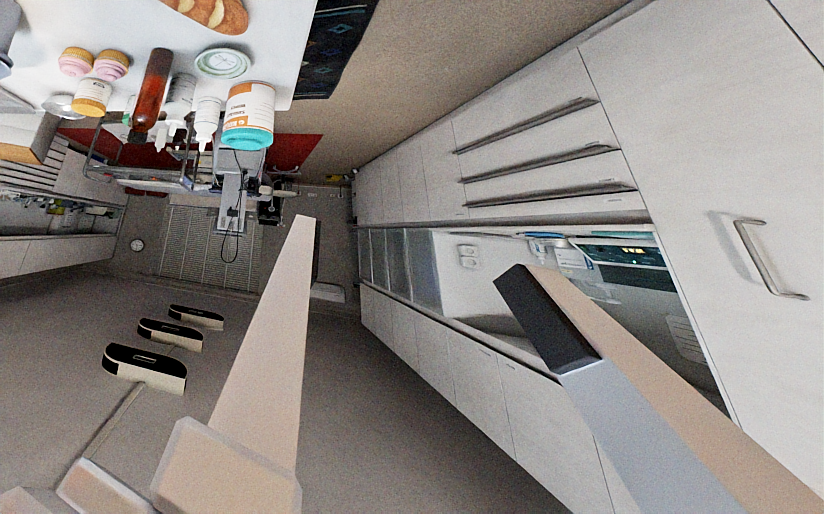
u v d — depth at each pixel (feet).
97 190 14.744
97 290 12.655
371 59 4.563
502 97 4.471
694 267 2.370
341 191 15.306
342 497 3.840
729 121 2.255
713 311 2.254
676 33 2.594
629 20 2.948
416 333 6.233
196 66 1.568
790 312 1.931
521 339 4.859
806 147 1.925
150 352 6.799
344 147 9.051
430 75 4.809
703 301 2.308
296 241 0.306
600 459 2.879
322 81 5.335
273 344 0.201
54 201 14.000
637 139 2.804
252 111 1.658
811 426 1.827
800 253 1.914
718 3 2.362
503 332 5.088
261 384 0.177
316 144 9.065
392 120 6.705
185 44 1.476
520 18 3.472
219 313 11.310
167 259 15.817
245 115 1.656
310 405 5.845
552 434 3.342
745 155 2.166
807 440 1.836
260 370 0.184
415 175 6.824
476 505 3.948
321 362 7.914
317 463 4.369
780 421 1.934
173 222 17.194
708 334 2.268
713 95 2.347
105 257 16.089
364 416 5.680
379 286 8.245
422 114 6.237
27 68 1.930
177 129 7.324
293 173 12.693
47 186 11.282
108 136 10.873
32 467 3.769
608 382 0.190
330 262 14.083
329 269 13.972
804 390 1.860
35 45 1.641
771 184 2.045
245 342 0.202
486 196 4.621
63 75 1.973
